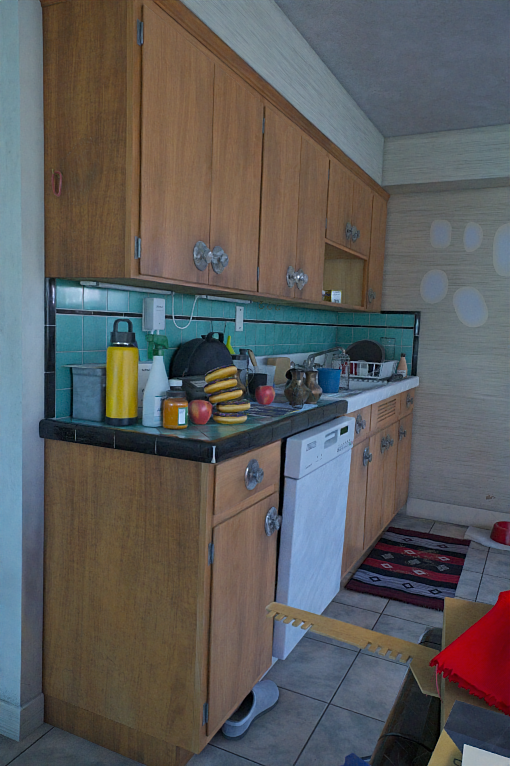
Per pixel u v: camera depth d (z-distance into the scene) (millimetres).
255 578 1790
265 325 3019
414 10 2174
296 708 1916
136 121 1531
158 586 1591
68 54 1588
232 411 1772
